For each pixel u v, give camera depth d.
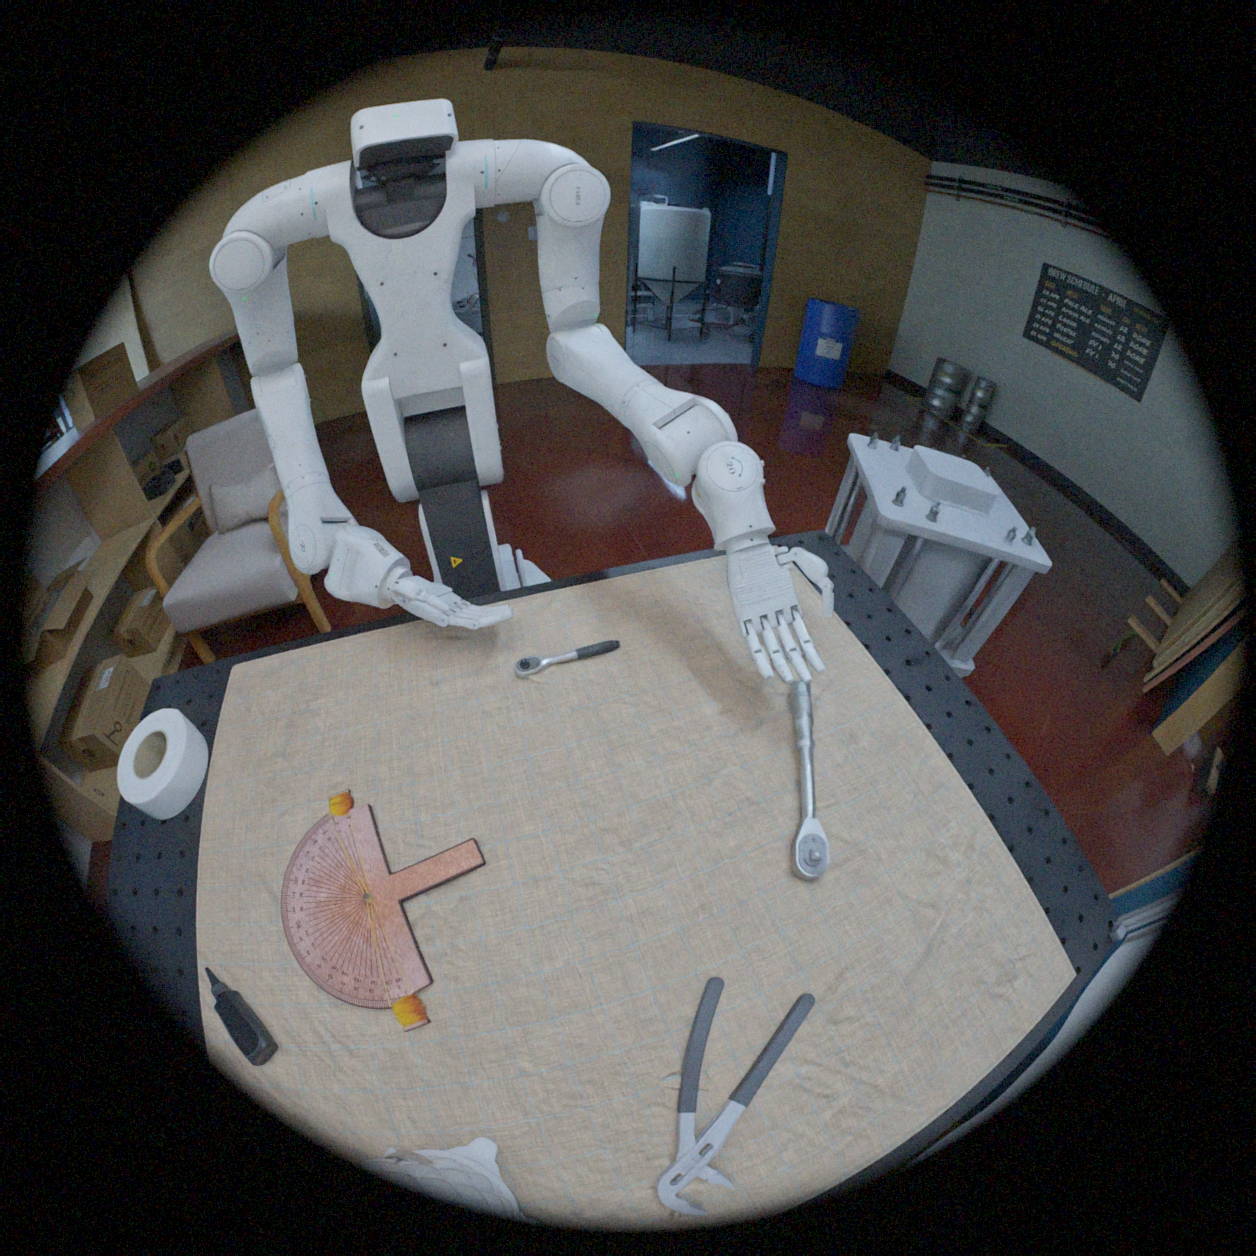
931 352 4.324
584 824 0.456
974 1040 0.258
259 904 0.339
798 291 3.955
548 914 0.386
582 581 0.727
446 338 0.542
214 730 0.482
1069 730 1.353
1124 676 1.551
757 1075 0.265
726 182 6.261
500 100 1.916
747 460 0.493
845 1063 0.271
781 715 0.561
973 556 0.800
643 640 0.643
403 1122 0.214
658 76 2.025
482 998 0.320
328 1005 0.284
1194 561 2.029
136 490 1.162
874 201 3.271
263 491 1.470
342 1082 0.228
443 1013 0.304
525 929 0.373
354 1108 0.211
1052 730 1.360
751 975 0.346
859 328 4.491
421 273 0.455
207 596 1.197
